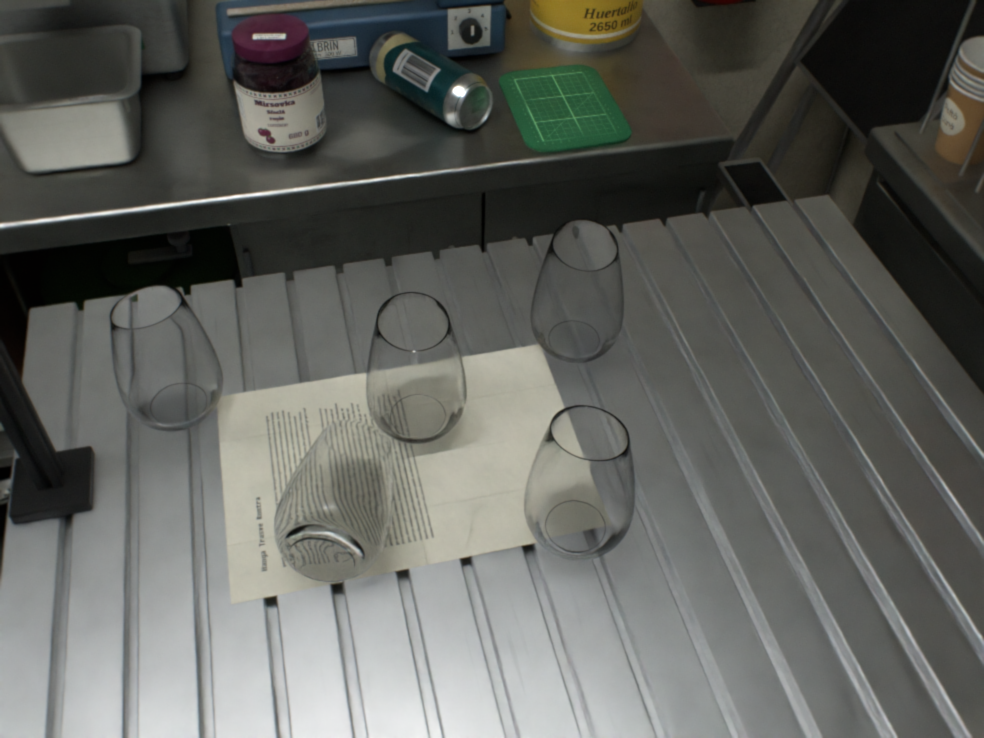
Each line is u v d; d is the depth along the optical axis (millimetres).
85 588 736
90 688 682
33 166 1084
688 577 754
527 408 867
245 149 1144
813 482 832
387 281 978
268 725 667
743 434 853
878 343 934
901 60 1486
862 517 796
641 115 1213
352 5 1230
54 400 861
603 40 1306
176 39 1194
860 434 856
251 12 1207
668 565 770
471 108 1152
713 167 1247
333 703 679
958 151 1103
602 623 726
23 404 715
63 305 944
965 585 755
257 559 756
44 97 1158
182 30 1200
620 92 1248
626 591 744
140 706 674
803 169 2074
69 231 1063
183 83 1239
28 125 1044
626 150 1165
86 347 906
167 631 713
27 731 661
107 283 1359
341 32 1216
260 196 1089
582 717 689
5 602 726
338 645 709
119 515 781
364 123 1187
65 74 1146
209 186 1094
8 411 718
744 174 1825
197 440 850
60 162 1088
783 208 1074
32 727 663
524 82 1253
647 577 753
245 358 918
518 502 798
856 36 1571
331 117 1194
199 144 1149
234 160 1129
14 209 1058
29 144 1062
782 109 1945
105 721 667
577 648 711
